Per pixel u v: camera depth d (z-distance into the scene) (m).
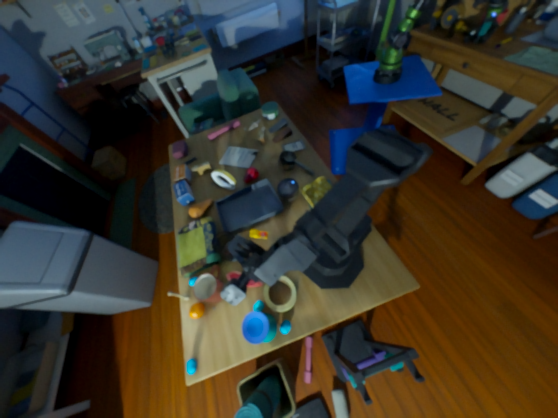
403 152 0.291
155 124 2.896
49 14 2.115
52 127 2.200
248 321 0.486
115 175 2.317
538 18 1.150
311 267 0.645
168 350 1.267
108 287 1.139
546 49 0.979
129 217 1.973
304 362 1.099
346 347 1.082
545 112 0.966
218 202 0.857
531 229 1.224
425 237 1.322
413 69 1.304
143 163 2.429
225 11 2.526
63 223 1.563
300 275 0.648
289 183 0.751
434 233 1.324
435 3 1.649
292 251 0.341
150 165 2.378
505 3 0.979
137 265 1.389
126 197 2.145
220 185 0.940
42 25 2.156
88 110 2.439
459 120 1.541
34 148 1.576
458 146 1.443
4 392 1.117
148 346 1.304
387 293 0.573
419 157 0.296
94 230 1.832
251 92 1.367
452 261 1.217
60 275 0.933
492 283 1.122
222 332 0.604
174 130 2.699
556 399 0.861
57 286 0.908
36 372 1.160
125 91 2.633
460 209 1.374
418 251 1.285
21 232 0.929
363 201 0.429
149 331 1.353
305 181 0.852
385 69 1.231
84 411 1.182
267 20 2.564
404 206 1.467
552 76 0.891
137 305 1.354
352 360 1.048
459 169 1.539
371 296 0.577
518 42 1.069
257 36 2.860
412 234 1.349
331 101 2.340
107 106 2.471
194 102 1.745
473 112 1.556
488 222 1.294
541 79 0.921
